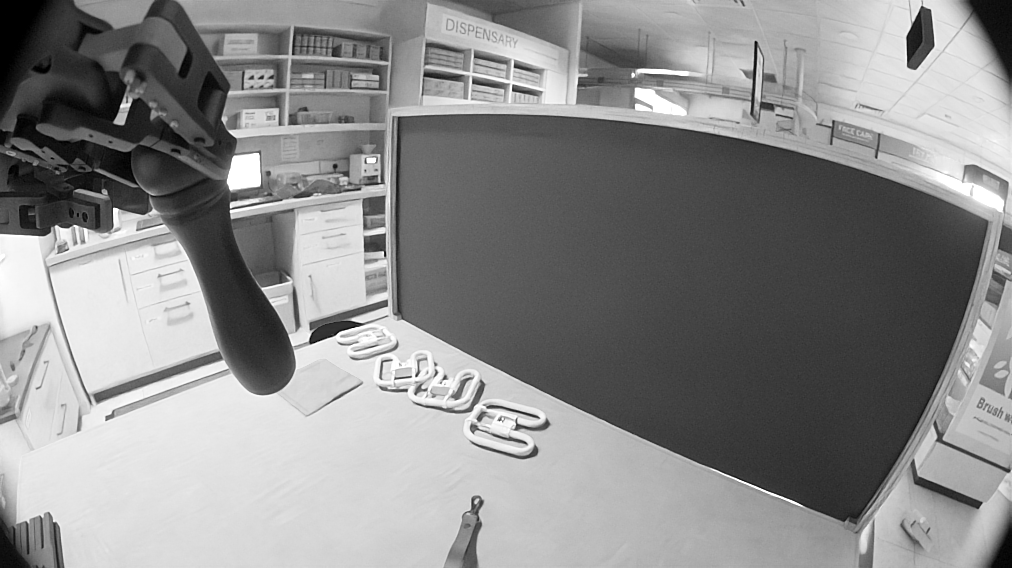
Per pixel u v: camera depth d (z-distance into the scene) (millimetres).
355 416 740
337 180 2760
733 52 4005
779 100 3291
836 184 419
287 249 2543
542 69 3543
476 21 2740
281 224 2537
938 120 2814
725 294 574
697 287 602
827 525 485
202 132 105
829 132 3369
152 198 146
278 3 2090
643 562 477
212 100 108
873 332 424
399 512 544
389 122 945
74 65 51
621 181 639
